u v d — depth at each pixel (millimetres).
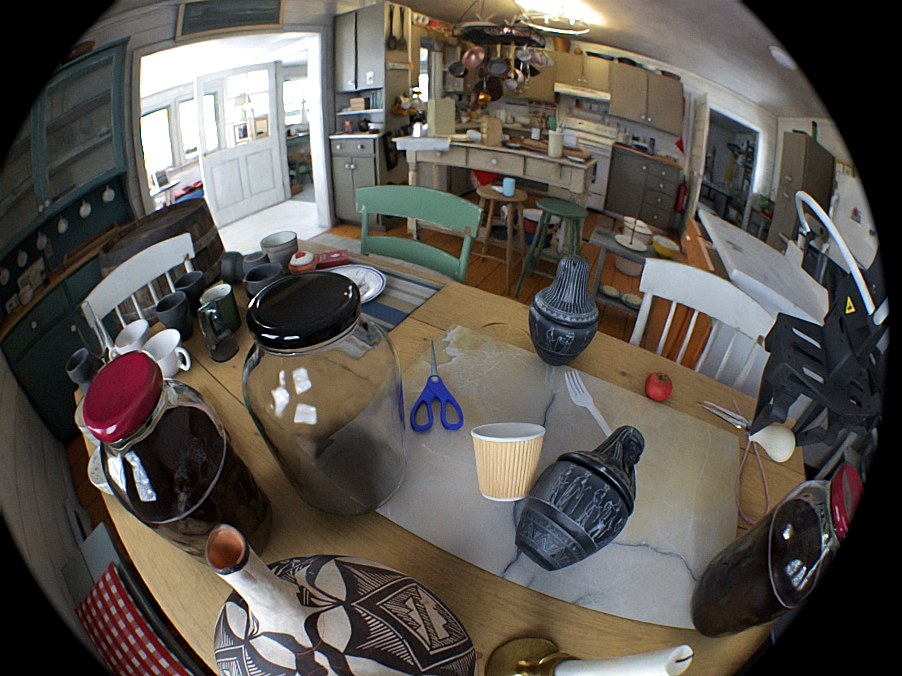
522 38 1511
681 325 1294
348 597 210
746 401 513
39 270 851
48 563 273
